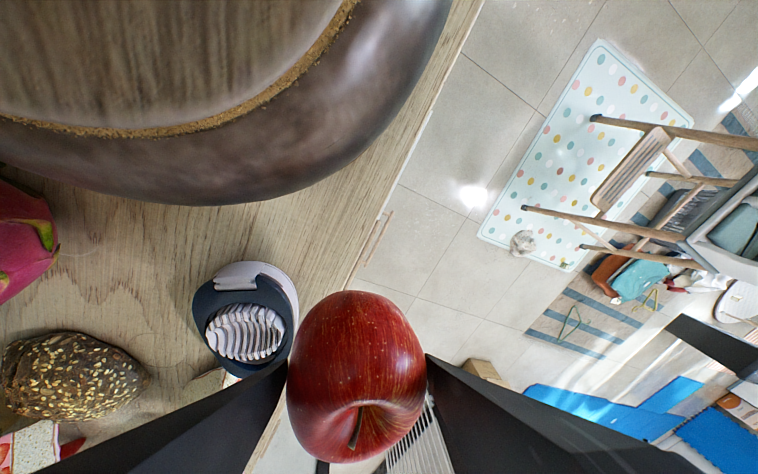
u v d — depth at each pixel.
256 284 0.182
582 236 1.330
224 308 0.192
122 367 0.213
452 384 0.086
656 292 1.642
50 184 0.157
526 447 0.054
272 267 0.205
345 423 0.094
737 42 0.994
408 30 0.058
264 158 0.064
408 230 1.153
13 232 0.128
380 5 0.051
